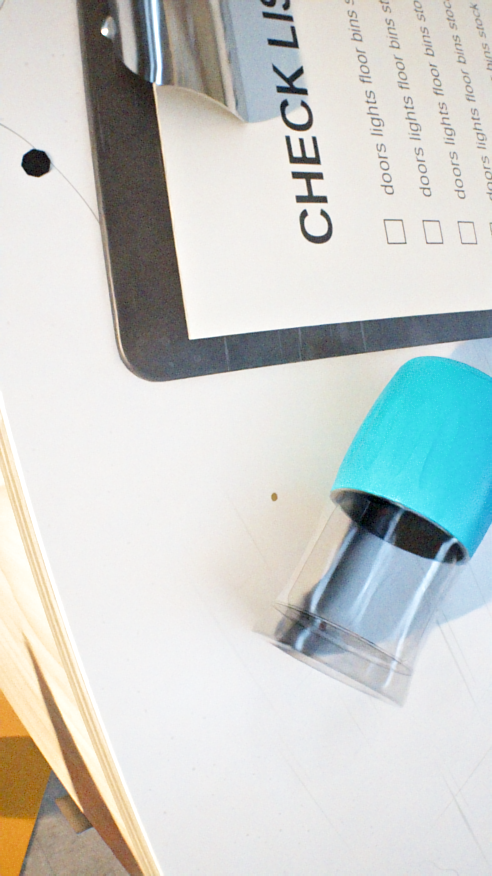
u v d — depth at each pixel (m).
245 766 0.188
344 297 0.197
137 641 0.173
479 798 0.236
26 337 0.160
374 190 0.202
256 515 0.189
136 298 0.169
